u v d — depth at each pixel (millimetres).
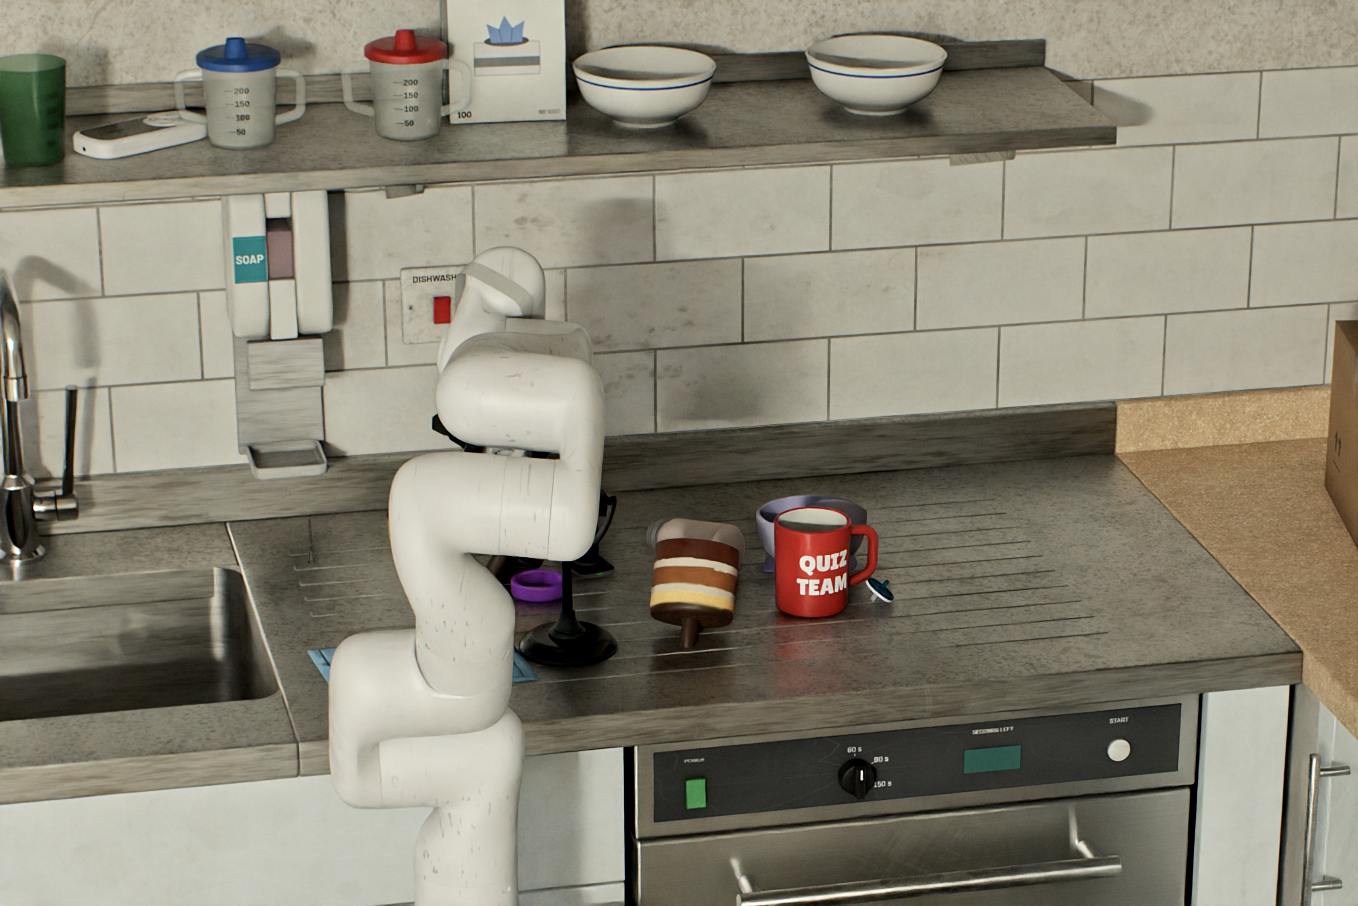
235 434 4238
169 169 3868
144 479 4215
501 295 3610
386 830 3811
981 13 4273
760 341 4355
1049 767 3977
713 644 3957
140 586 4128
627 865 3954
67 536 4213
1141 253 4431
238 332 4105
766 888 3953
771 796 3908
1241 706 4006
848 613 4040
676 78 4108
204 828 3761
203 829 3761
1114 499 4365
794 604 4020
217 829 3765
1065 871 3966
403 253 4207
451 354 3456
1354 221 4484
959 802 3967
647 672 3885
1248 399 4521
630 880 3939
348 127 4024
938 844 3984
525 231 4232
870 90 4054
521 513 3258
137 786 3693
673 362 4336
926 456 4443
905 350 4403
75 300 4135
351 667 3359
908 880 3929
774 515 4187
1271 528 4287
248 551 4179
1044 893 4040
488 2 3997
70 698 4159
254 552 4177
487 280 3612
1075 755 3979
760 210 4292
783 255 4322
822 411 4406
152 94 4061
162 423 4212
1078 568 4168
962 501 4350
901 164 4314
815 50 4134
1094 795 4015
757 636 3979
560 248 4250
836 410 4410
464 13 3997
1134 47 4335
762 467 4396
